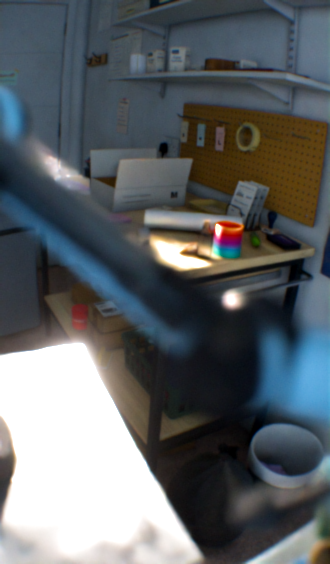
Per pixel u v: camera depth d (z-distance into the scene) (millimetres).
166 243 1202
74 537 415
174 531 436
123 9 1688
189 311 167
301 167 1257
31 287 2258
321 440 1356
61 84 2673
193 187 1834
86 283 2158
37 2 2304
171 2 1361
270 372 198
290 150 1283
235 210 1407
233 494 1066
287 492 1172
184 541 422
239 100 1468
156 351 1142
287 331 210
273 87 1191
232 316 162
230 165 1562
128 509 464
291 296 1335
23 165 187
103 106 2529
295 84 1102
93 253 217
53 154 2869
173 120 1877
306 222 1284
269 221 1341
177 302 169
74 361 750
